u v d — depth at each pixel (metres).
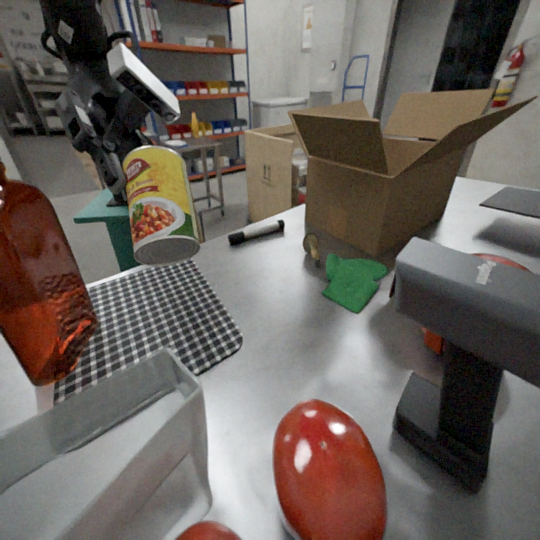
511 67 2.722
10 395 0.318
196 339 0.362
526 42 2.701
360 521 0.184
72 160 5.056
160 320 0.393
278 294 0.437
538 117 2.755
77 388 0.315
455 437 0.251
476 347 0.195
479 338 0.192
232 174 4.413
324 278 0.469
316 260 0.495
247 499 0.232
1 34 6.512
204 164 3.046
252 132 2.525
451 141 0.440
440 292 0.199
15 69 6.751
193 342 0.358
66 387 0.317
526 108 2.796
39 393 0.317
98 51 0.382
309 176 0.603
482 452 0.238
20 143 6.028
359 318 0.391
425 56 3.861
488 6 5.702
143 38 3.384
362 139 0.437
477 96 0.609
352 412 0.285
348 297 0.424
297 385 0.308
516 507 0.234
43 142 6.198
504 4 6.052
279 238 0.591
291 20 4.668
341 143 0.481
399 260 0.218
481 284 0.194
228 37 4.167
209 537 0.177
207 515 0.225
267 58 4.658
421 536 0.217
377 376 0.317
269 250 0.550
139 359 0.341
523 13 2.683
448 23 3.616
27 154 5.305
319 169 0.574
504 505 0.234
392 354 0.342
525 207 0.561
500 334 0.183
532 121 2.787
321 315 0.396
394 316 0.394
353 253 0.533
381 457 0.254
